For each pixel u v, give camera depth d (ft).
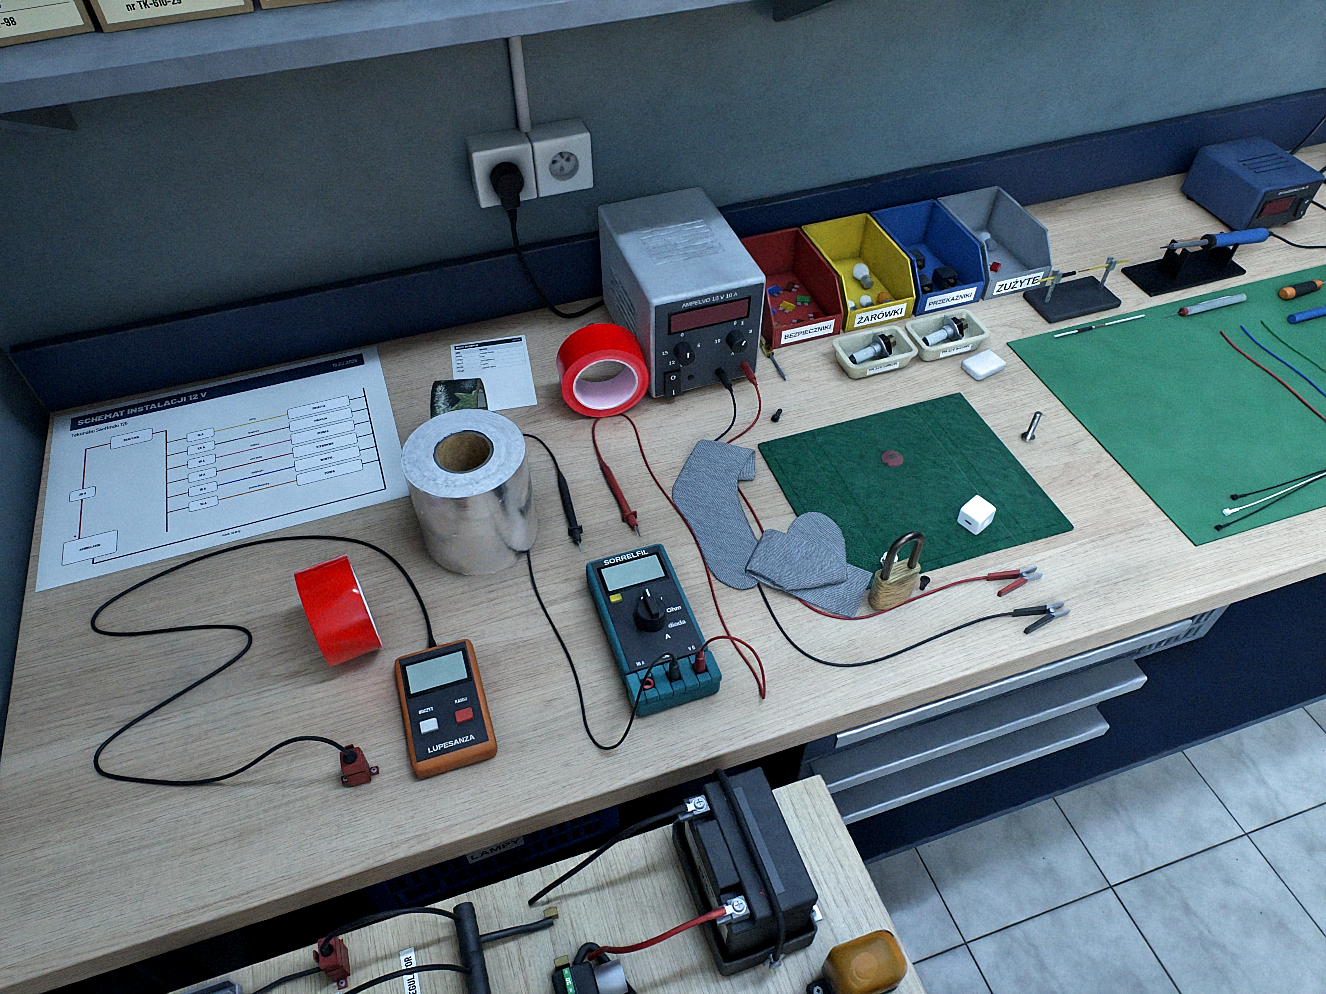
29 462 3.765
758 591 3.271
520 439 3.186
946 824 5.022
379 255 4.029
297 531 3.484
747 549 3.371
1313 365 4.014
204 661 3.112
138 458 3.749
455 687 2.934
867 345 4.103
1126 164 4.914
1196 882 5.434
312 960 2.547
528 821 2.766
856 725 3.050
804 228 4.355
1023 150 4.647
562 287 4.320
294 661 3.107
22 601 3.412
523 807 2.760
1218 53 4.718
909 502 3.520
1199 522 3.439
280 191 3.687
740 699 2.989
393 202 3.873
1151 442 3.718
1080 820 5.688
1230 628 5.827
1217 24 4.583
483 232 4.111
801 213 4.455
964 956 5.185
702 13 3.713
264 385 4.035
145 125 3.355
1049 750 3.926
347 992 2.251
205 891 2.611
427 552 3.409
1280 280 4.423
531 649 3.125
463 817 2.742
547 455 3.731
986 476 3.603
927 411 3.852
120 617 3.235
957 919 5.316
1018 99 4.524
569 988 2.352
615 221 3.883
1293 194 4.547
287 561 3.390
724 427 3.824
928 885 5.444
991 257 4.577
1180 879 5.446
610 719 2.948
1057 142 4.696
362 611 2.901
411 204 3.905
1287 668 5.631
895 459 3.642
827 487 3.576
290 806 2.772
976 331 4.115
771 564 3.285
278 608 3.251
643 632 3.023
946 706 3.161
